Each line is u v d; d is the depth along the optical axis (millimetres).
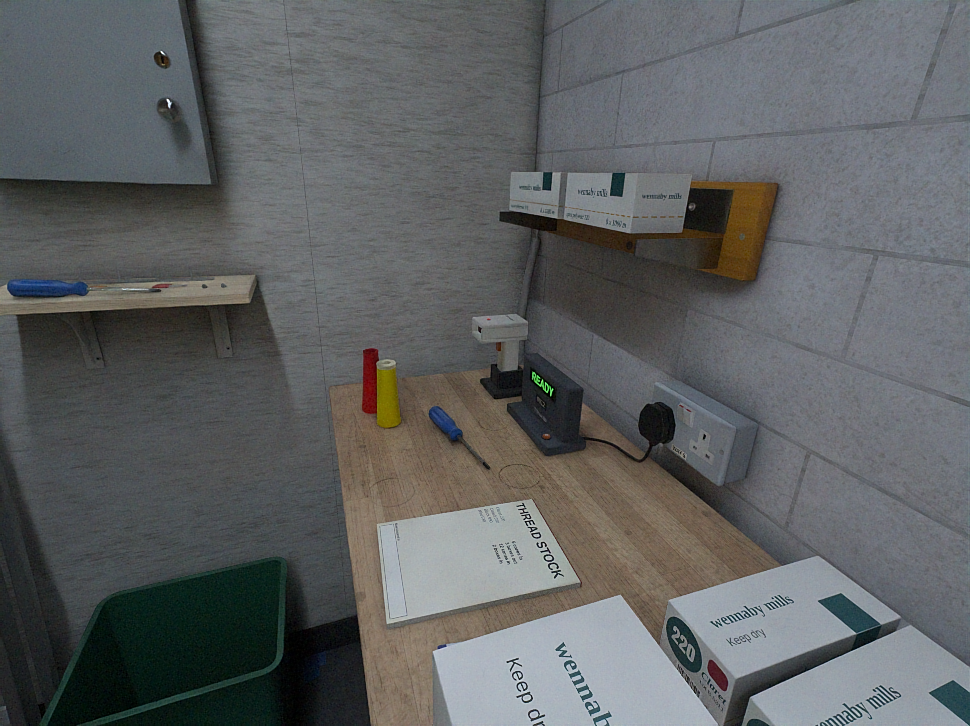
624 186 589
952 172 409
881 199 457
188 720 873
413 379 1055
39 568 1045
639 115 758
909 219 439
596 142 872
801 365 545
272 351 1048
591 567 561
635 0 744
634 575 552
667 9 684
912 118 432
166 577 1147
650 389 794
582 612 346
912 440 453
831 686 371
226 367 1028
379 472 726
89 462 1005
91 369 948
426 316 1138
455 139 1023
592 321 939
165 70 770
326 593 1316
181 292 827
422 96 975
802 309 538
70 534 1042
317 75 904
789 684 371
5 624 919
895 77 439
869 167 464
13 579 938
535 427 831
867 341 480
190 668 1145
